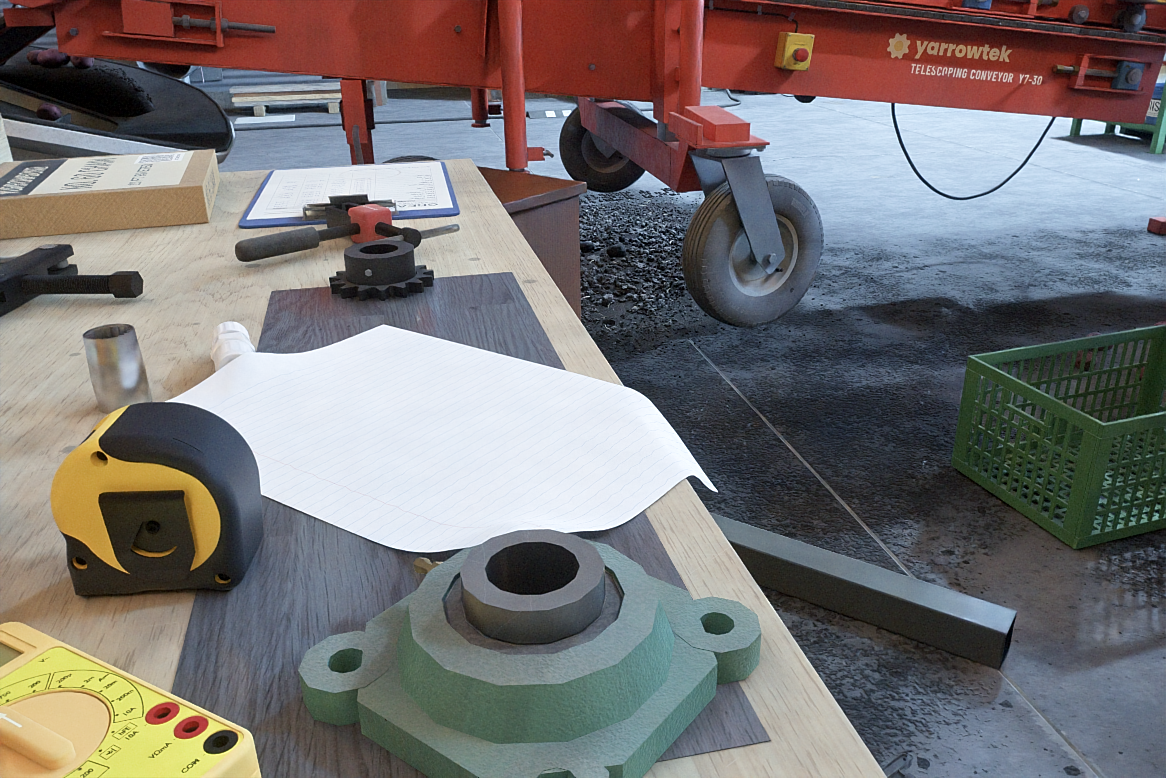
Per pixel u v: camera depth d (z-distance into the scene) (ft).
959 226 14.842
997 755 4.882
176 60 8.303
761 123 25.197
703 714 1.067
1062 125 23.998
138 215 3.207
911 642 5.712
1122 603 6.025
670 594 1.195
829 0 9.227
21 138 7.398
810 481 7.529
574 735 0.972
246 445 1.321
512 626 1.007
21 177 3.405
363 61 8.608
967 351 10.015
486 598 1.020
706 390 9.200
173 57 8.289
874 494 7.326
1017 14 9.589
